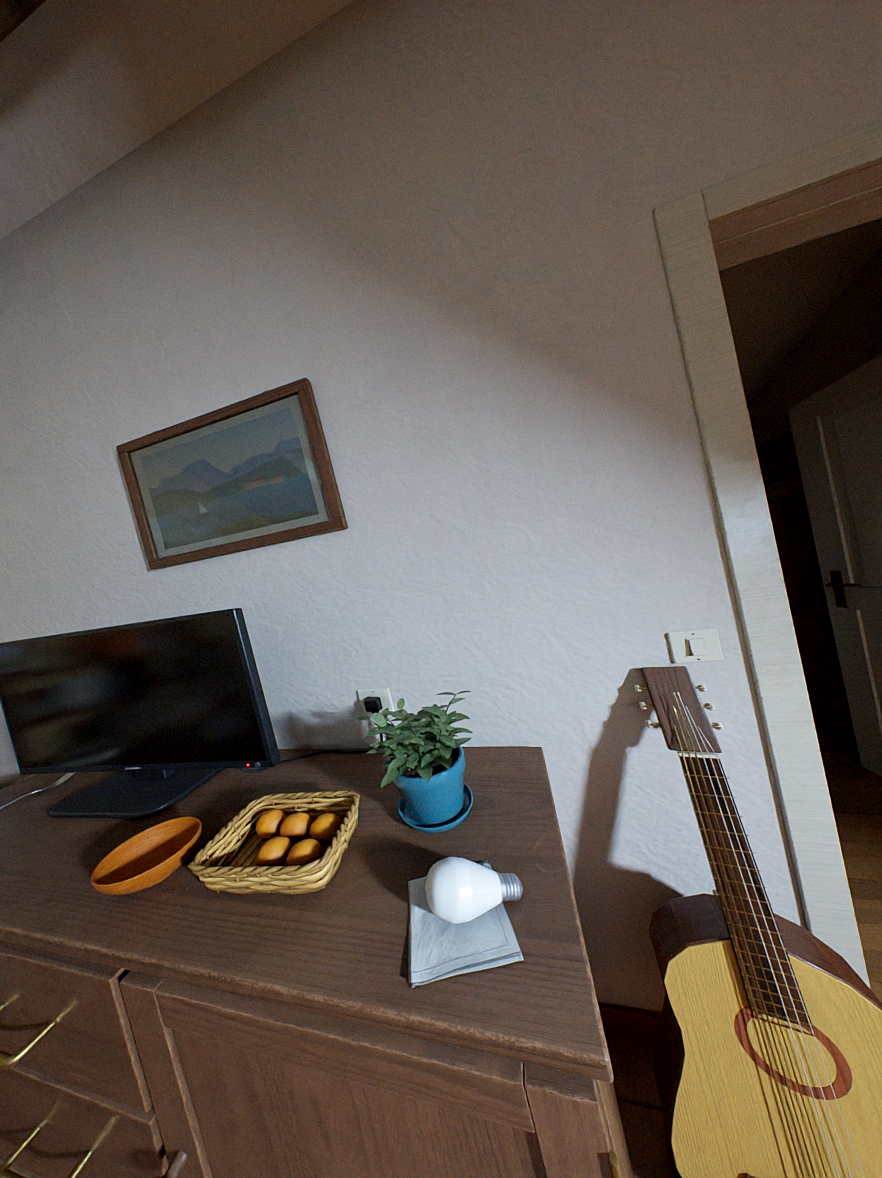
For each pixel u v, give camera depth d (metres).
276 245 0.719
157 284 0.806
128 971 0.355
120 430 0.877
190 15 0.638
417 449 0.680
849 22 0.469
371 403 0.696
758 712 0.571
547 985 0.269
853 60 0.472
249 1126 0.315
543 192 0.583
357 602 0.746
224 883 0.396
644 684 0.612
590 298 0.579
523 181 0.589
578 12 0.547
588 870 0.668
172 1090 0.330
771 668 0.551
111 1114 0.360
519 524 0.643
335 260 0.689
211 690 0.633
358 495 0.722
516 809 0.481
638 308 0.563
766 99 0.498
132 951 0.347
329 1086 0.285
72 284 0.874
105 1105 0.363
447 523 0.678
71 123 0.748
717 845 0.469
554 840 0.415
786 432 1.553
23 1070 0.403
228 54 0.679
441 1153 0.261
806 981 0.415
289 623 0.797
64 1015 0.366
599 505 0.604
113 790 0.690
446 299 0.640
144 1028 0.332
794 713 0.549
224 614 0.614
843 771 1.329
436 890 0.325
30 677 0.728
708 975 0.451
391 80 0.630
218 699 0.632
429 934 0.321
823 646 1.571
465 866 0.345
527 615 0.654
